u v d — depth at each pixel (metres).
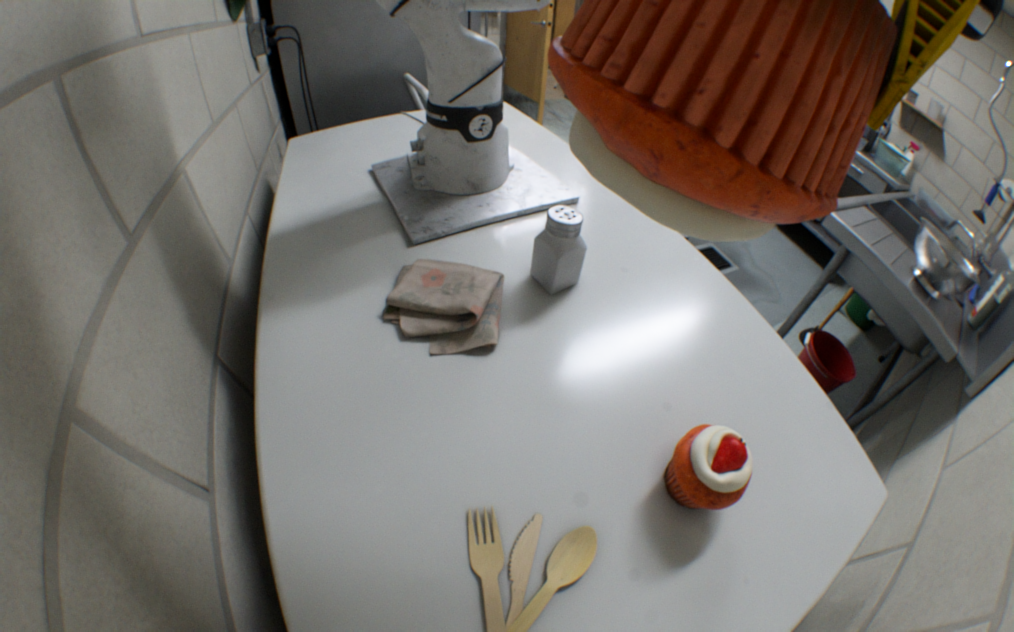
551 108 3.538
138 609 0.114
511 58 3.022
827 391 1.133
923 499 0.271
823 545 0.224
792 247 2.083
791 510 0.253
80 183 0.155
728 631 0.190
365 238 0.488
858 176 1.395
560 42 0.060
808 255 2.051
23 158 0.079
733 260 1.898
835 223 0.599
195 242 0.391
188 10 0.301
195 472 0.270
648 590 0.223
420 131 0.549
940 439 0.344
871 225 0.639
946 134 0.877
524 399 0.336
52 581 0.056
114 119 0.191
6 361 0.074
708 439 0.245
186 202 0.371
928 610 0.101
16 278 0.088
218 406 0.368
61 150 0.122
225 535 0.276
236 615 0.220
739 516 0.257
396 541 0.247
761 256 1.958
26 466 0.073
